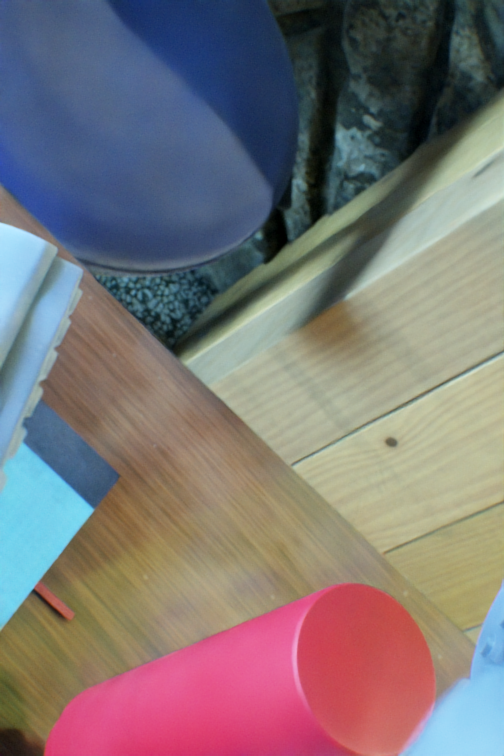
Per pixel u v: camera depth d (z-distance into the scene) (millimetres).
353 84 1465
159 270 1154
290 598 727
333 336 1249
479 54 1371
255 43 1247
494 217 1091
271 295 1483
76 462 674
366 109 1474
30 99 1100
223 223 1165
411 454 1294
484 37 1367
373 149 1500
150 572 690
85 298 723
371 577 759
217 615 702
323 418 1321
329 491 1380
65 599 662
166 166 1148
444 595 1396
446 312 1172
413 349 1214
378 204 1421
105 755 548
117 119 1139
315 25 1465
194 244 1152
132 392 719
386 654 478
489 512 1294
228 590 710
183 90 1187
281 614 482
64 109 1114
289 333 1274
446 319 1176
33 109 1099
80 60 1142
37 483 660
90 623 665
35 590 656
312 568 741
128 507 696
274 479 747
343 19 1446
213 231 1160
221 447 736
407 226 1243
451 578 1375
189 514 713
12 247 150
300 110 1513
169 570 696
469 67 1385
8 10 1117
